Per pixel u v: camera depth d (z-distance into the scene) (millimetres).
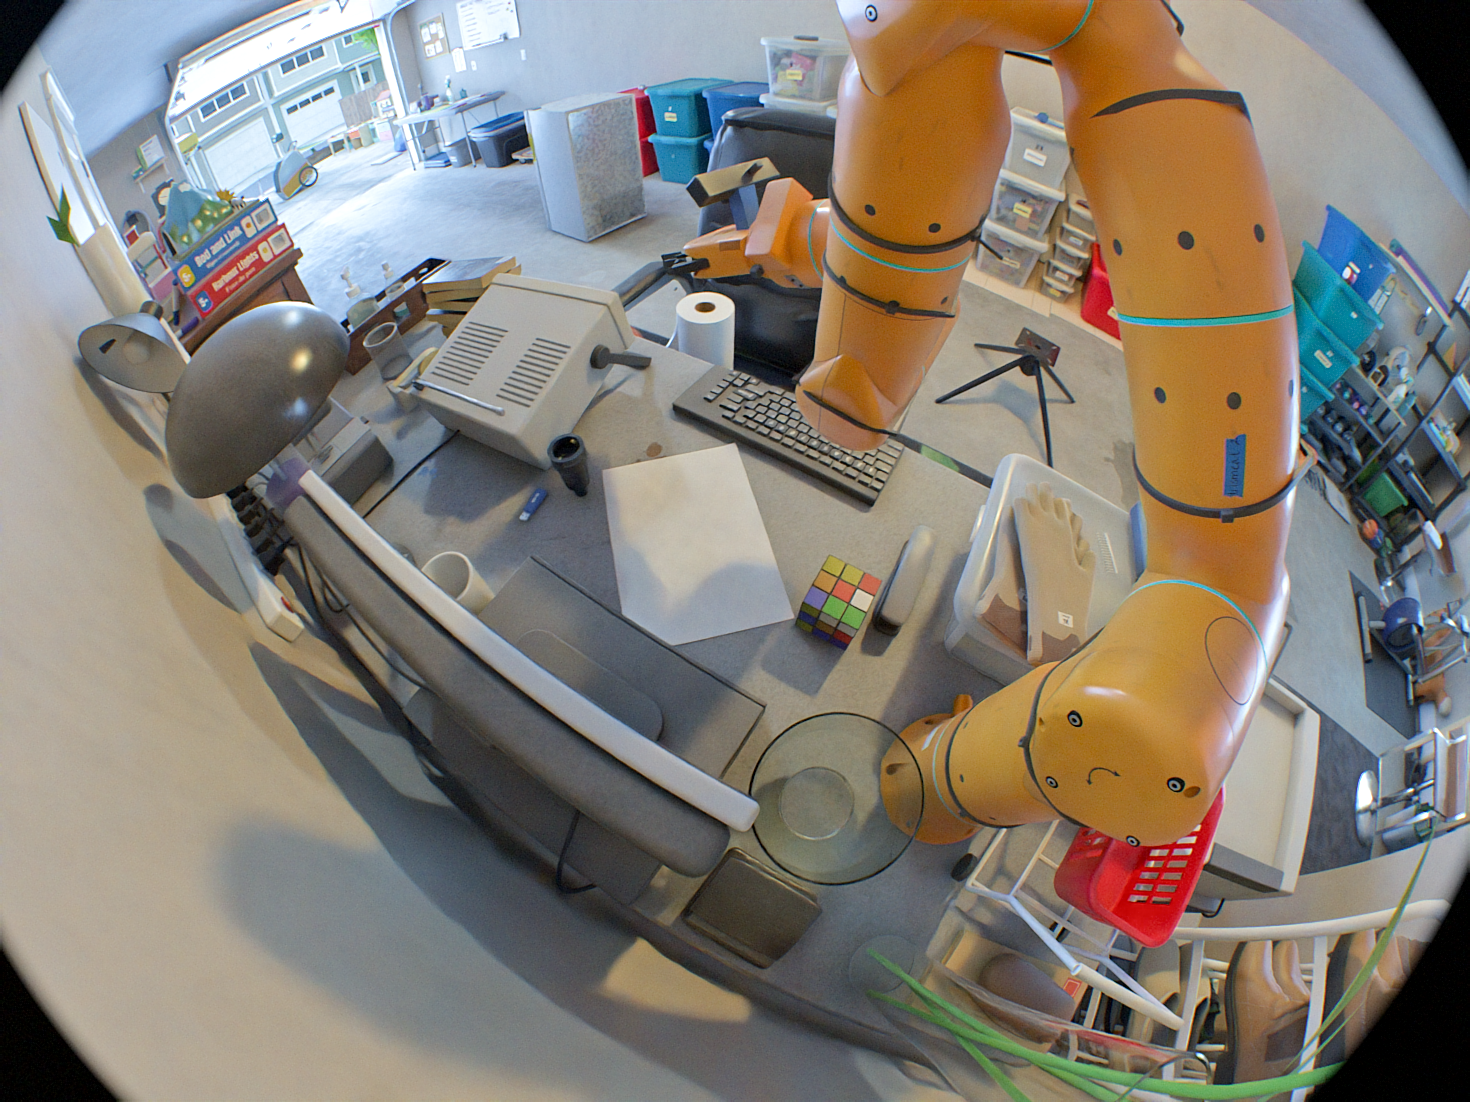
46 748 53
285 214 4767
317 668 490
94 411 257
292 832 188
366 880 209
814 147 901
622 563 679
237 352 299
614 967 324
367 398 906
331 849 208
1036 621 433
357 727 445
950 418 1851
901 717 555
